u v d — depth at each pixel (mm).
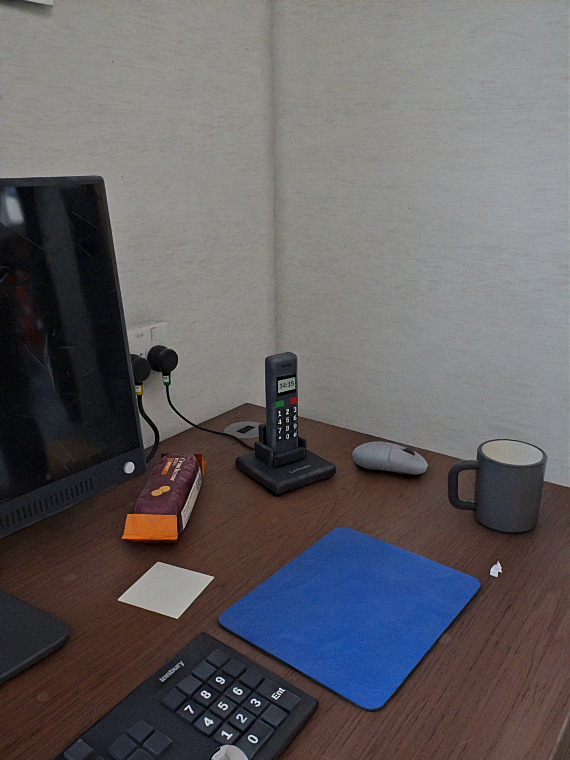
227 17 1041
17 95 791
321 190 1152
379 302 1142
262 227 1207
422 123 1011
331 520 845
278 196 1211
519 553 770
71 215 649
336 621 655
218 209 1105
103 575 741
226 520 849
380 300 1139
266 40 1123
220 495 913
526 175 940
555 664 602
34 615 658
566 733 550
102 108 889
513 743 523
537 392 1015
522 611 672
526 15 887
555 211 930
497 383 1051
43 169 836
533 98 909
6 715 557
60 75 831
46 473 661
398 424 1186
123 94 911
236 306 1190
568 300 951
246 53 1090
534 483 785
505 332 1020
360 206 1114
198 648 600
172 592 708
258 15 1096
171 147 998
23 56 789
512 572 735
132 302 993
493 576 728
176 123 997
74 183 648
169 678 566
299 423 1157
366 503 886
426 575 725
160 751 497
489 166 968
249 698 545
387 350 1158
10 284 610
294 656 610
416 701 563
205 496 911
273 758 503
